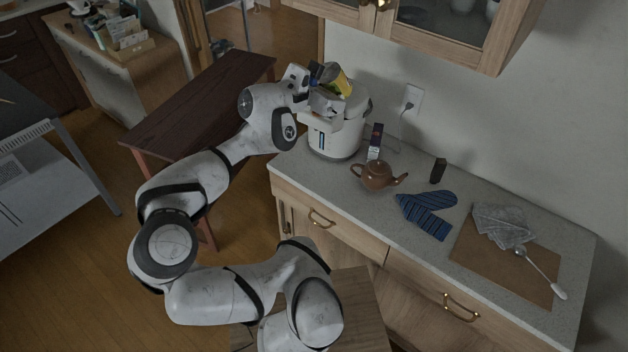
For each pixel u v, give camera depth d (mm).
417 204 1158
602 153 956
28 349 1559
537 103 990
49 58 2452
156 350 1582
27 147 2174
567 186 1076
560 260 1031
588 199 1057
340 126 1142
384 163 1157
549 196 1135
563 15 831
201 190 648
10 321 1642
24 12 2203
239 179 2341
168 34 2071
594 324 1327
